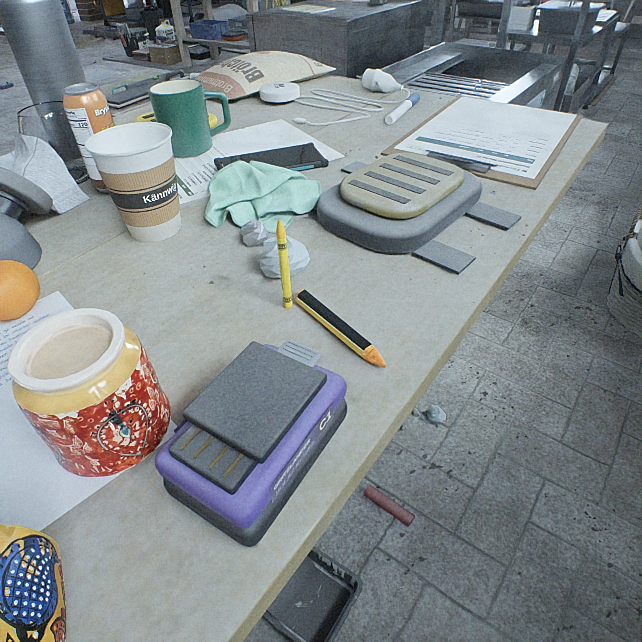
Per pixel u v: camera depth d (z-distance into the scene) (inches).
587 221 74.82
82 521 11.03
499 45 87.81
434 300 16.75
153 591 9.80
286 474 10.31
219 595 9.71
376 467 43.31
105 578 10.03
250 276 18.31
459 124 29.74
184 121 26.06
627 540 37.09
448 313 16.19
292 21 75.24
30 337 11.07
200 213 22.37
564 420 46.25
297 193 22.41
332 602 34.68
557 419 46.38
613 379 49.90
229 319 16.42
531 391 49.21
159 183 18.79
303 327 15.95
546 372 51.10
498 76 88.79
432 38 140.18
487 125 29.45
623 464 42.25
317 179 24.66
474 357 53.27
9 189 19.15
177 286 18.01
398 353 14.85
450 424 46.54
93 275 18.82
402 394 13.60
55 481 11.84
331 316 15.52
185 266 19.02
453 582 35.49
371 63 79.32
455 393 49.47
